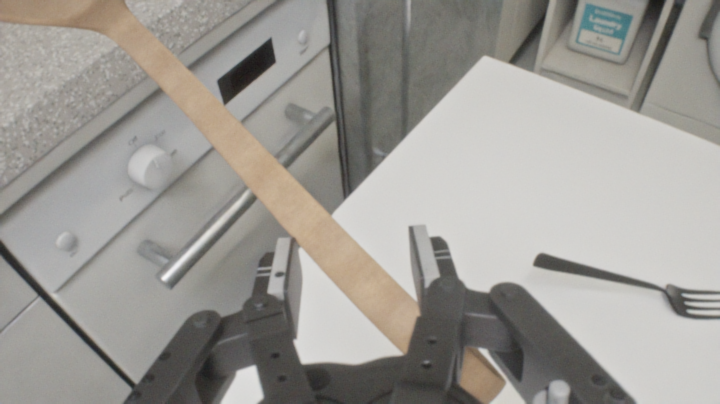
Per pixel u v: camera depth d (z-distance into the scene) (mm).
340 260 202
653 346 416
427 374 131
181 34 444
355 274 201
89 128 437
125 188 491
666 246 477
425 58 870
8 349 460
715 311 432
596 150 560
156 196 531
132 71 416
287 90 660
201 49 511
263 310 168
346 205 528
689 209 503
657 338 421
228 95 563
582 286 456
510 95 624
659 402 387
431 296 166
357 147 833
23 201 410
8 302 442
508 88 632
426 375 131
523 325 150
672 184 524
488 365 241
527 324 150
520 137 578
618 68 1605
